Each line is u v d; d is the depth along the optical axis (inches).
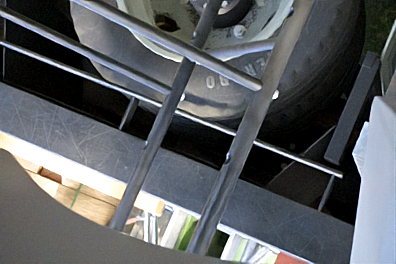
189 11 102.75
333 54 92.18
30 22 67.38
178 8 103.08
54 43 111.34
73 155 89.91
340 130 87.15
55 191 95.55
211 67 52.21
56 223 3.93
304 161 84.84
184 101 90.79
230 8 96.98
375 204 6.39
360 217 6.97
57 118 91.11
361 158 61.44
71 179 98.06
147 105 92.47
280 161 115.76
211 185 86.01
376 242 6.28
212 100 90.13
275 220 83.92
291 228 83.43
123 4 95.14
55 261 3.62
